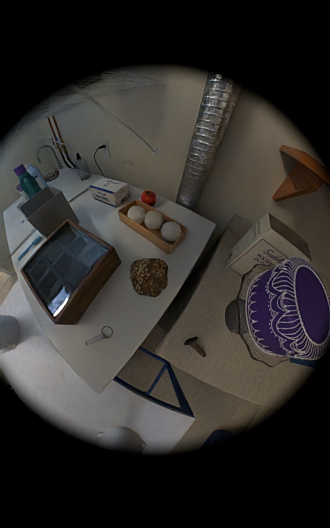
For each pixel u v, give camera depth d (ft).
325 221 0.646
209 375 0.855
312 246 0.921
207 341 1.027
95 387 0.646
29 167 1.347
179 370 2.982
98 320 0.928
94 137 1.750
